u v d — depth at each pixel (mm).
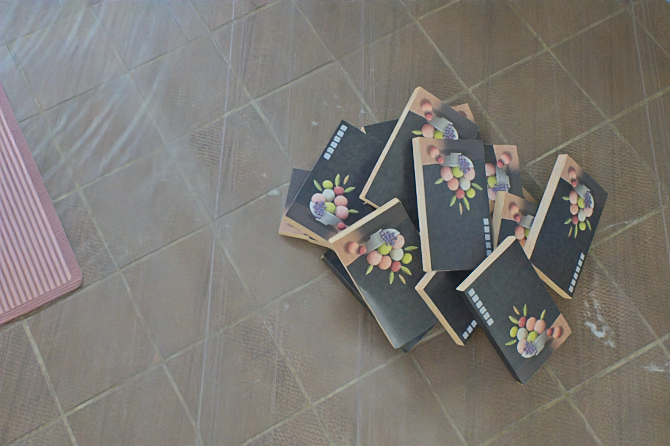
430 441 1062
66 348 1137
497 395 1081
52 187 1237
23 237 1202
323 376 1103
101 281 1174
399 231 1036
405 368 1101
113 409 1100
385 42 1308
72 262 1183
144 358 1125
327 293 1148
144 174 1238
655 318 1111
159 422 1090
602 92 1253
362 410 1082
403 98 1267
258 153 1242
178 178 1232
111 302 1160
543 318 1069
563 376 1086
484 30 1308
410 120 1065
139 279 1171
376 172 1046
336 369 1106
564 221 1114
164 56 1320
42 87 1309
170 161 1245
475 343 1110
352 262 1033
